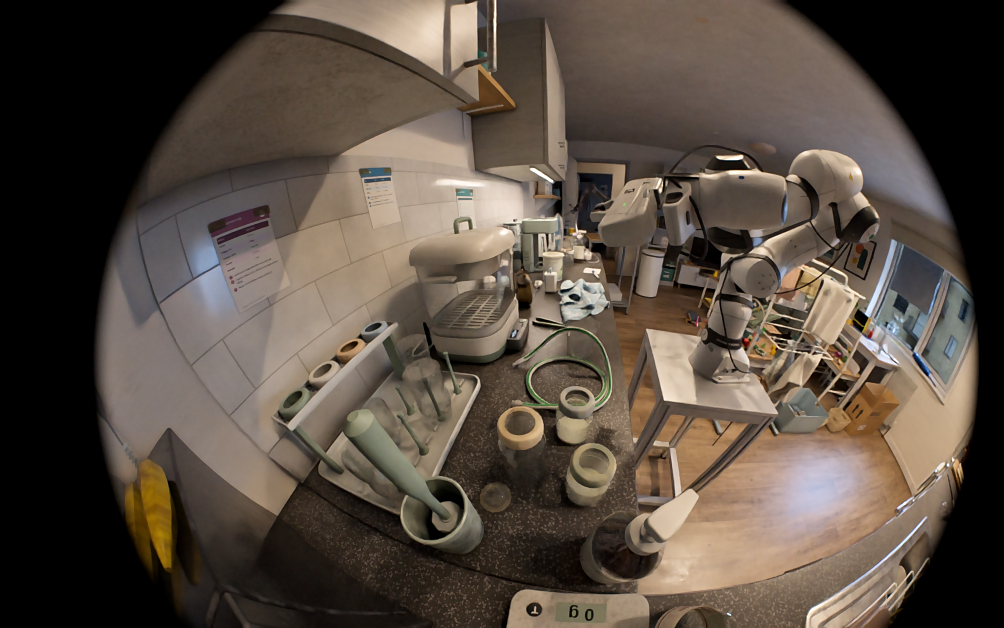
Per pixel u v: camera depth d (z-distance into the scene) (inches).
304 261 11.43
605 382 20.20
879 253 32.93
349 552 9.05
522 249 45.80
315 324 13.37
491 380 21.39
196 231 3.46
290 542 6.29
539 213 86.84
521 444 10.52
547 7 13.37
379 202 16.65
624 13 12.58
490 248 17.33
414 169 19.52
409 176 19.21
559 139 38.15
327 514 10.59
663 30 14.63
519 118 26.02
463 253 16.22
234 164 3.82
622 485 13.15
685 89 35.56
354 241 15.37
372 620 4.14
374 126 8.59
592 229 247.04
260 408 9.29
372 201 15.84
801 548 24.17
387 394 19.73
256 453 8.82
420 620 6.19
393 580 8.38
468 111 23.66
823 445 42.33
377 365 20.51
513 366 22.49
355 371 17.82
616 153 112.89
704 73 24.66
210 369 5.89
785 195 6.31
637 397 66.71
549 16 16.02
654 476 46.67
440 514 8.10
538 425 11.14
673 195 9.61
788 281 33.75
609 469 10.51
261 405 9.37
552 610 7.44
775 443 47.69
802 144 32.74
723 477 43.57
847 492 27.89
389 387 20.50
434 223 25.70
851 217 6.99
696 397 21.80
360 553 9.17
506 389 20.41
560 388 20.36
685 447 51.75
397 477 5.50
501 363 23.40
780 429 49.91
